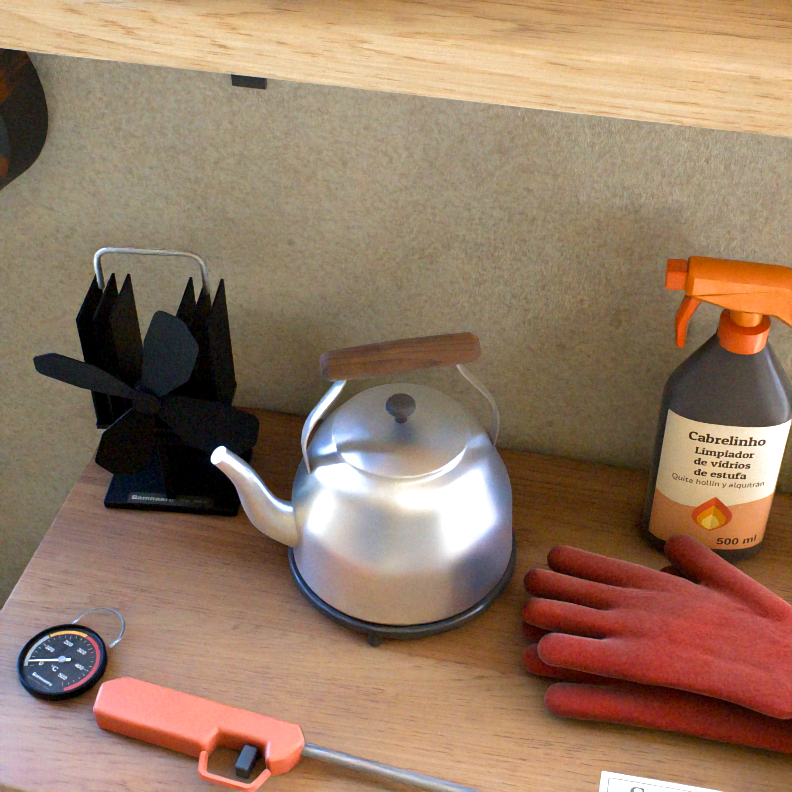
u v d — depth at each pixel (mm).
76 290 1165
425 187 1009
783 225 958
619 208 981
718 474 994
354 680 981
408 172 1004
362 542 953
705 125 646
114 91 1020
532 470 1138
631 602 967
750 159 930
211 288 1126
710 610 955
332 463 964
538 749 936
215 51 684
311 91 979
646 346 1057
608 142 948
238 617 1025
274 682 980
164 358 985
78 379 1011
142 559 1069
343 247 1065
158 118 1027
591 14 668
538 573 996
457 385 1131
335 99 978
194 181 1058
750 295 906
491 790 913
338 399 1175
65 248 1136
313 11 674
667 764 926
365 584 969
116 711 937
